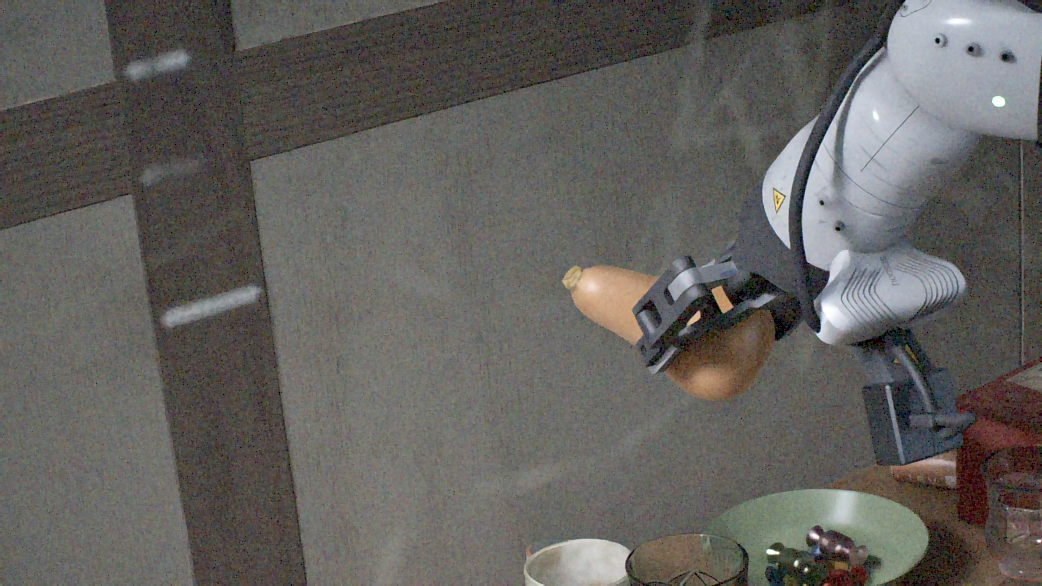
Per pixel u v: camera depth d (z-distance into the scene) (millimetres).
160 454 1297
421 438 1403
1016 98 949
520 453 1453
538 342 1437
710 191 1489
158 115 1239
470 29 1345
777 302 1168
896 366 1095
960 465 1491
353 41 1300
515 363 1431
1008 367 1713
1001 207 1661
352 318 1351
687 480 1544
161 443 1296
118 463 1282
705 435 1543
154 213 1253
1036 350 1727
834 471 1628
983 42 941
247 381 1318
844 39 1524
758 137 1501
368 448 1382
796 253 1057
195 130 1255
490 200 1387
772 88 1497
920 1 961
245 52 1261
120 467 1284
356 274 1344
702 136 1472
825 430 1611
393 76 1322
